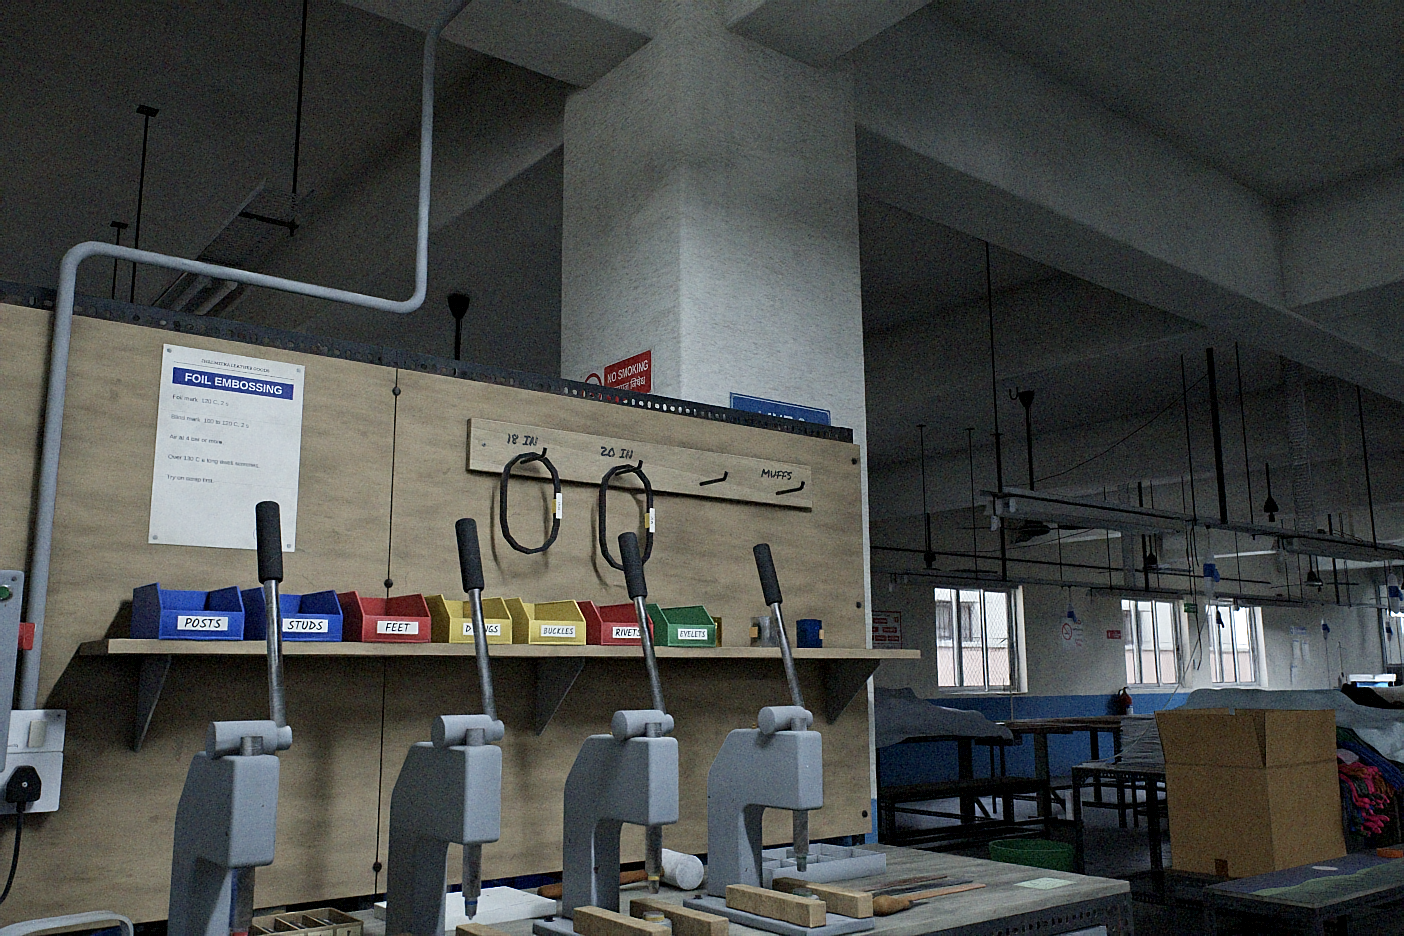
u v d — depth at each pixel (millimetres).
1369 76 3727
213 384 1738
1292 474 6488
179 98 3829
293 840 1718
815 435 2539
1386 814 5887
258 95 3812
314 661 1774
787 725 1686
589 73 2772
